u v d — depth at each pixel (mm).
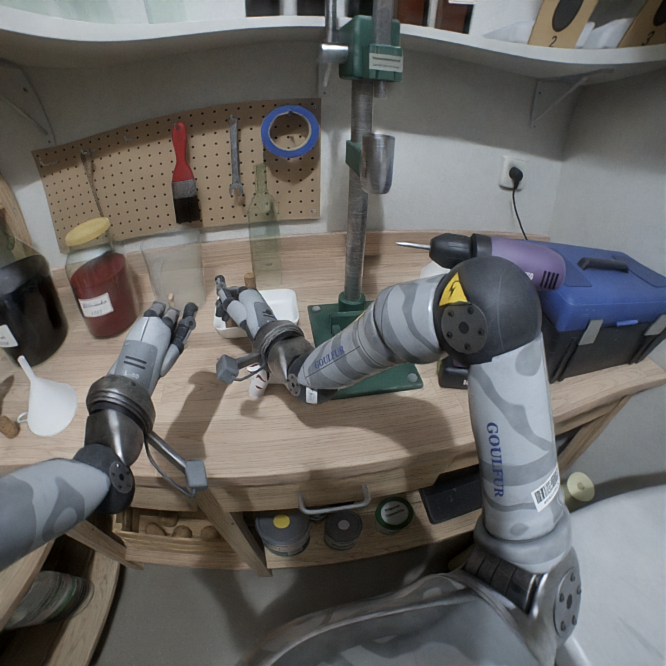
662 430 542
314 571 999
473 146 731
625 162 567
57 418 432
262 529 846
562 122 682
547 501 177
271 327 406
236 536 637
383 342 253
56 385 461
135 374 277
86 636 708
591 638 264
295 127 657
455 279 197
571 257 525
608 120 587
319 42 535
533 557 171
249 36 441
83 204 660
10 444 396
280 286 754
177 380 540
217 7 470
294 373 361
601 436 697
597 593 288
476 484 1087
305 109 598
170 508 491
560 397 499
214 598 878
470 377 198
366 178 409
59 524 139
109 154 605
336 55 347
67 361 559
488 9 519
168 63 521
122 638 762
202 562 865
